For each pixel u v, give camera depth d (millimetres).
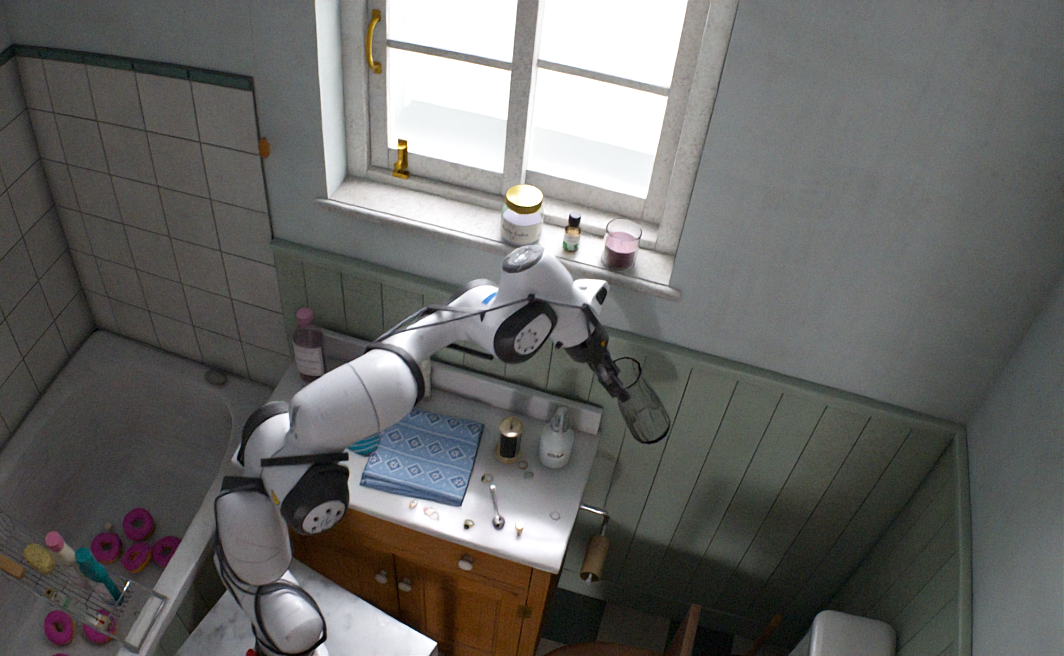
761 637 2061
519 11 1387
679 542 2117
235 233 1803
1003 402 1420
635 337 1669
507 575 1747
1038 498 1170
